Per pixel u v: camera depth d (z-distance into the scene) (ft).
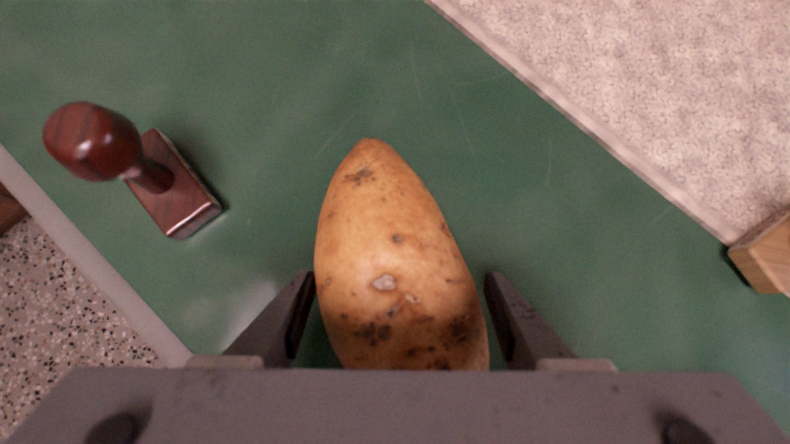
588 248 0.555
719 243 0.567
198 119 0.563
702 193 0.567
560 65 0.598
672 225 0.569
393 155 0.457
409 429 0.180
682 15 0.629
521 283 0.540
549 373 0.209
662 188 0.566
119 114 0.390
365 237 0.378
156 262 0.520
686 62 0.611
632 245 0.559
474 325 0.399
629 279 0.549
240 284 0.520
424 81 0.594
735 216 0.563
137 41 0.583
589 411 0.189
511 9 0.614
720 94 0.603
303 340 0.510
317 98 0.580
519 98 0.597
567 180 0.574
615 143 0.576
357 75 0.591
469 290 0.413
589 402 0.193
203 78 0.577
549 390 0.200
